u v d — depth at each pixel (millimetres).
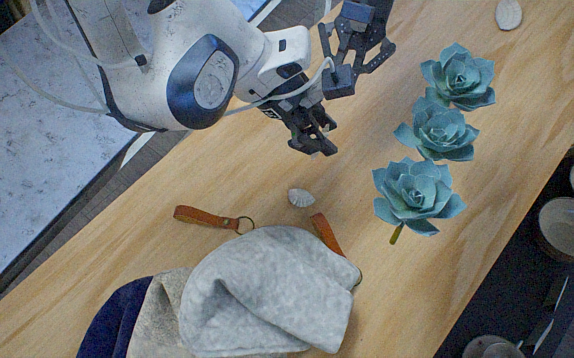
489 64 824
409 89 1057
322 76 776
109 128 977
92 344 751
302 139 781
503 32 1146
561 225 1303
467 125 776
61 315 808
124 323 746
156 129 686
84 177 921
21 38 1089
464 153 758
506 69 1090
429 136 767
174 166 951
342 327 765
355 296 834
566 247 1273
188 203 913
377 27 862
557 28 1156
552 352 1173
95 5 660
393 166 715
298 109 803
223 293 739
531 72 1088
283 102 763
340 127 1004
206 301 701
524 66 1096
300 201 911
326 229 868
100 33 675
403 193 698
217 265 719
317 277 783
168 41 637
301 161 962
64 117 987
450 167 963
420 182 718
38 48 1076
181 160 958
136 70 681
